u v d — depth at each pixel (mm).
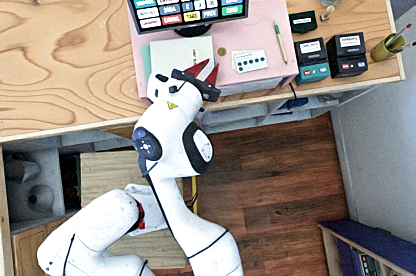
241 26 796
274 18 796
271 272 1852
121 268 596
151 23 691
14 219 1333
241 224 1877
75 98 944
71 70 951
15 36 963
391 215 1426
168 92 547
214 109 949
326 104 1345
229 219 1881
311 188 1885
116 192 620
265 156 1906
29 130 939
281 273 1850
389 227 1458
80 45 956
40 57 956
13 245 963
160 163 566
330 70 925
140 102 939
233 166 1905
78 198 1704
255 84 847
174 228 603
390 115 1315
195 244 564
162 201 612
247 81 789
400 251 1194
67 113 941
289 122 1919
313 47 872
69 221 609
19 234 992
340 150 1851
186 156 525
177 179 972
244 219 1879
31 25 964
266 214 1879
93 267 588
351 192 1787
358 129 1612
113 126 974
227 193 1893
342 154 1832
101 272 587
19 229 1027
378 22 944
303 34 945
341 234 1544
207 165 554
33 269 1036
